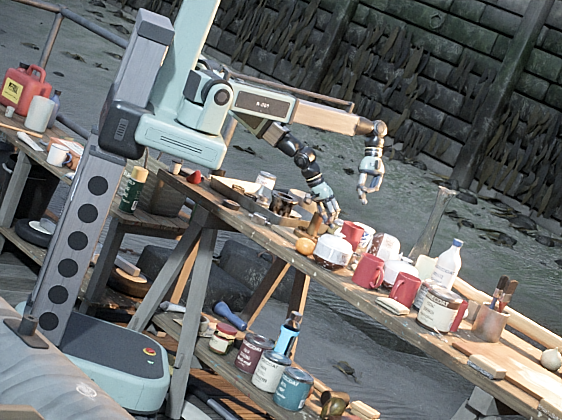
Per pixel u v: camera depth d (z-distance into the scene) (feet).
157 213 16.618
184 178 15.013
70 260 12.630
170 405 14.507
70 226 12.541
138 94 12.332
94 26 19.720
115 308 16.404
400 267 13.203
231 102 12.543
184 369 14.419
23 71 19.852
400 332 12.220
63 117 19.996
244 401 16.071
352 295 12.705
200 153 12.249
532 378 11.878
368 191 13.472
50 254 13.763
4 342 9.333
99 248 17.588
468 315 13.562
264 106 12.736
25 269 17.811
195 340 14.461
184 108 12.461
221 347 14.640
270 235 13.791
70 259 12.628
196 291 14.446
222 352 14.662
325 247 13.119
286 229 14.135
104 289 16.838
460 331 12.840
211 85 12.289
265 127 13.342
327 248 13.109
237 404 15.868
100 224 12.580
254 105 12.677
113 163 12.440
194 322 14.403
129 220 15.854
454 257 13.449
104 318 17.093
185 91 12.497
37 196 18.437
